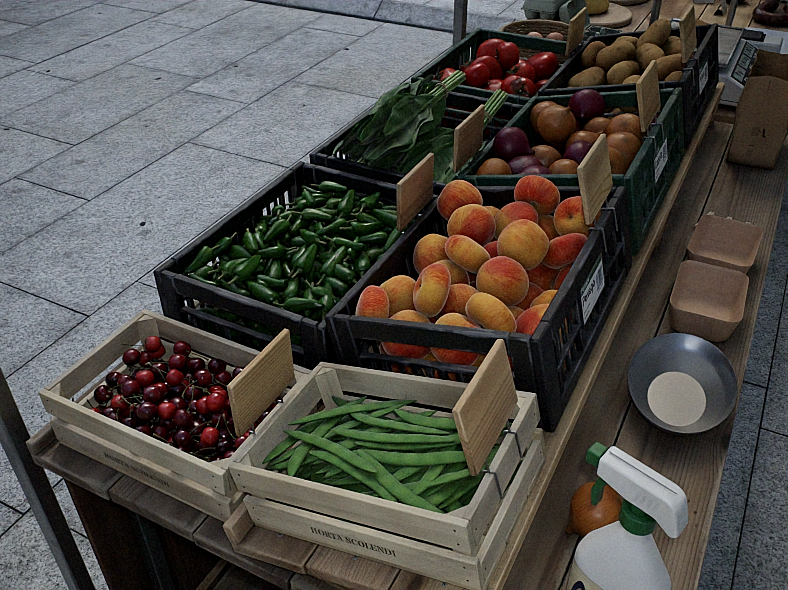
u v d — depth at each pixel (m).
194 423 0.994
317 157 1.421
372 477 0.824
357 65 4.485
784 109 1.596
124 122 3.860
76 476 1.005
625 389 1.128
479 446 0.729
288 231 1.251
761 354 2.415
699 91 1.597
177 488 0.949
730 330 1.183
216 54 4.654
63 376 1.013
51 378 2.345
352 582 0.809
